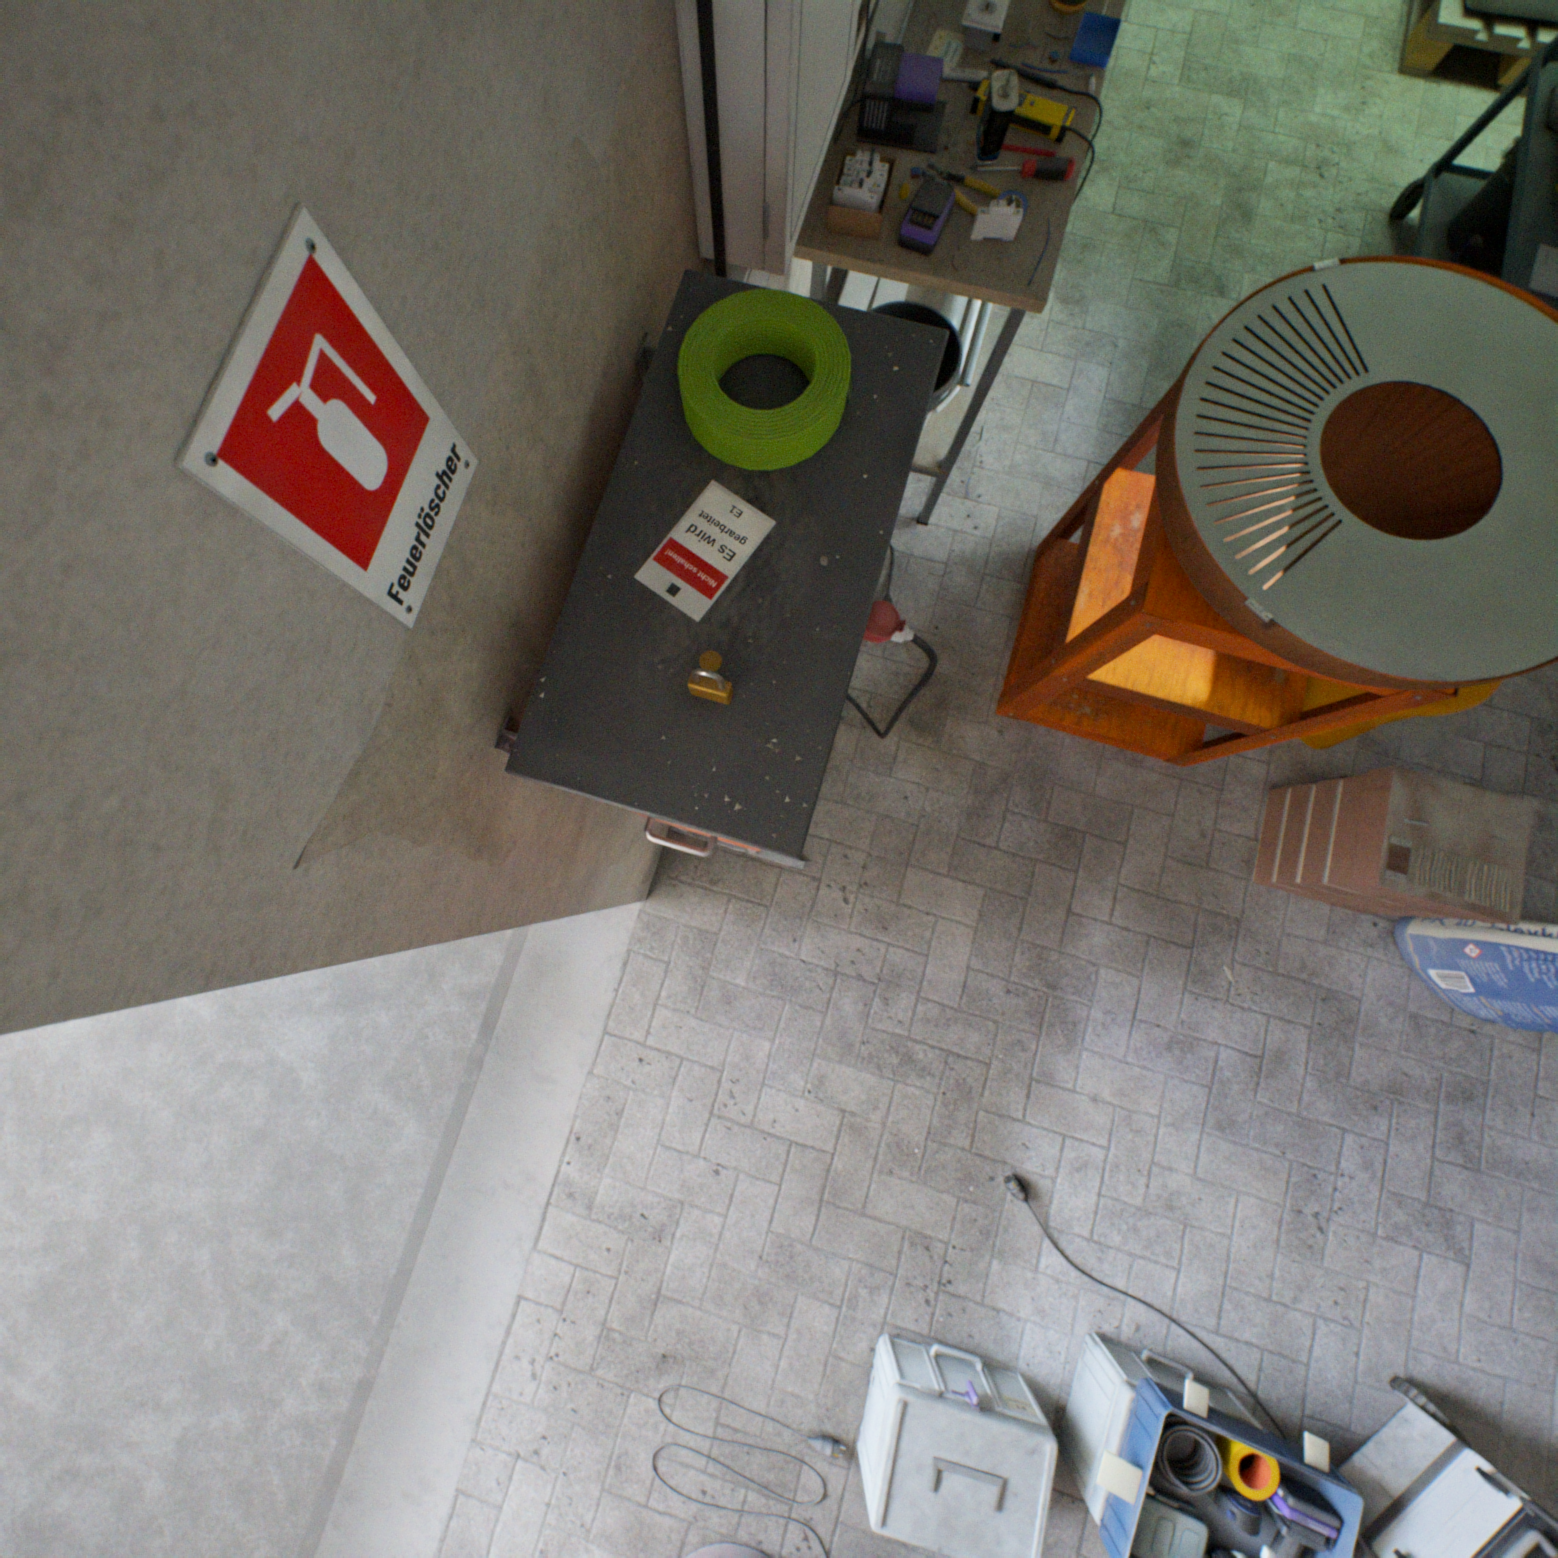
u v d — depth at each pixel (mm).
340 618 424
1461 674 1020
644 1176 1811
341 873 499
